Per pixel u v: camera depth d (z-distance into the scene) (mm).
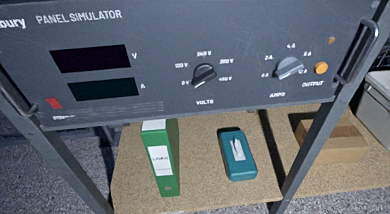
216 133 855
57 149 395
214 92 333
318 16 269
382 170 705
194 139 836
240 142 754
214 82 320
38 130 351
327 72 331
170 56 284
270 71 318
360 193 839
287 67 301
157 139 475
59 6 230
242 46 285
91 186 513
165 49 276
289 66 300
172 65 293
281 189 657
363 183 675
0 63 265
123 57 277
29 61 267
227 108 360
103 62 278
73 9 233
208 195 665
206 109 356
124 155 792
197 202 650
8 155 1048
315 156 501
